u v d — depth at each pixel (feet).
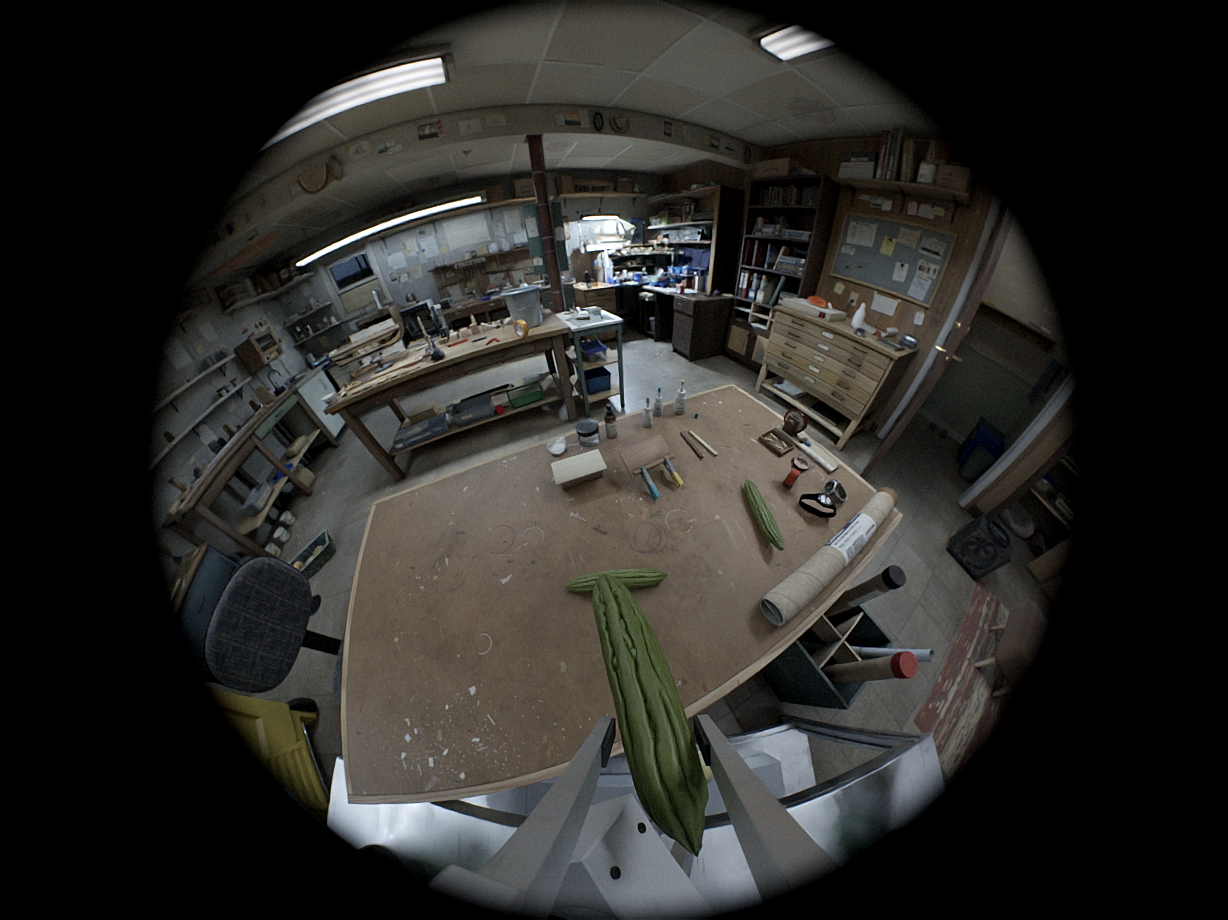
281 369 5.719
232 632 0.705
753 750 1.680
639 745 0.241
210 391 2.778
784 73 1.497
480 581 1.480
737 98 2.563
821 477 1.904
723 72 1.861
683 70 1.967
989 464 3.373
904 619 2.528
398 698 0.912
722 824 0.601
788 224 5.369
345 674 0.934
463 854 0.437
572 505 1.899
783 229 5.369
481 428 7.002
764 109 2.732
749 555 1.503
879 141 2.167
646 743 0.240
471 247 8.324
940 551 3.095
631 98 2.960
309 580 3.488
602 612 0.509
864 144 2.488
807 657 1.720
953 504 3.729
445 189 6.341
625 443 2.379
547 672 1.103
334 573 3.691
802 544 1.504
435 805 0.622
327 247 4.592
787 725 1.808
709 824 0.626
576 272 10.893
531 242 5.360
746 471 2.026
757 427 2.441
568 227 9.315
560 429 6.666
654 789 0.184
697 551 1.564
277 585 1.270
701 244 8.920
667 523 1.734
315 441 6.743
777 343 6.065
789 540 1.540
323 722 1.730
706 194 7.110
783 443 2.191
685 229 8.265
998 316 2.871
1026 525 2.421
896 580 1.368
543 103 2.877
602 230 9.931
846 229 4.208
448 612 1.322
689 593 1.375
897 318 4.153
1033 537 2.190
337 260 6.046
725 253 7.686
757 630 1.172
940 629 2.179
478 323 10.589
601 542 1.662
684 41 1.278
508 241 8.792
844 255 4.637
